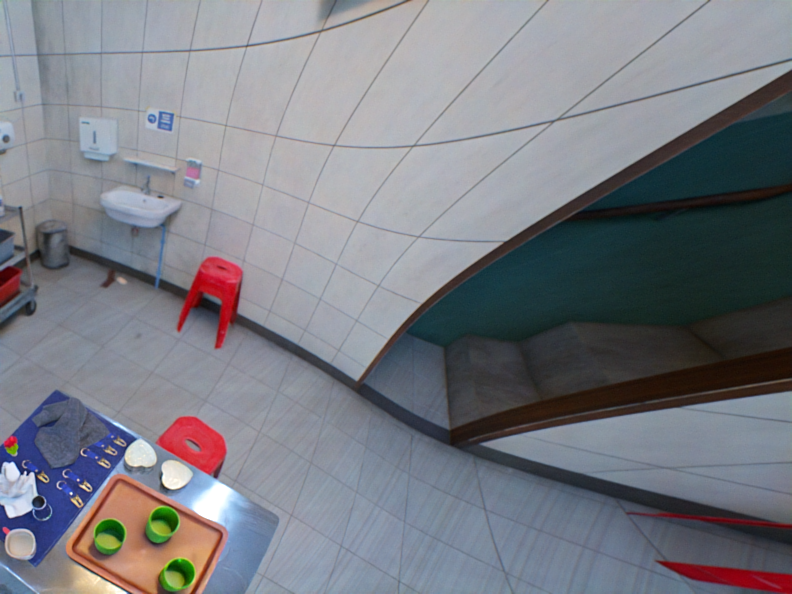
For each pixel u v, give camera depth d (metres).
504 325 2.235
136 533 0.975
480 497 1.674
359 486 1.759
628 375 1.794
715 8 1.002
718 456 1.479
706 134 1.074
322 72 1.222
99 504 1.012
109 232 2.734
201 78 1.442
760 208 1.785
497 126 1.133
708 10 1.004
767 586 1.432
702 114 1.062
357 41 1.157
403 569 1.449
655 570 1.510
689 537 1.605
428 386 2.221
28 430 1.184
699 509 1.622
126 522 0.996
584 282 2.011
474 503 1.653
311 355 2.301
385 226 1.398
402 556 1.488
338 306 1.888
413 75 1.141
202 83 1.454
